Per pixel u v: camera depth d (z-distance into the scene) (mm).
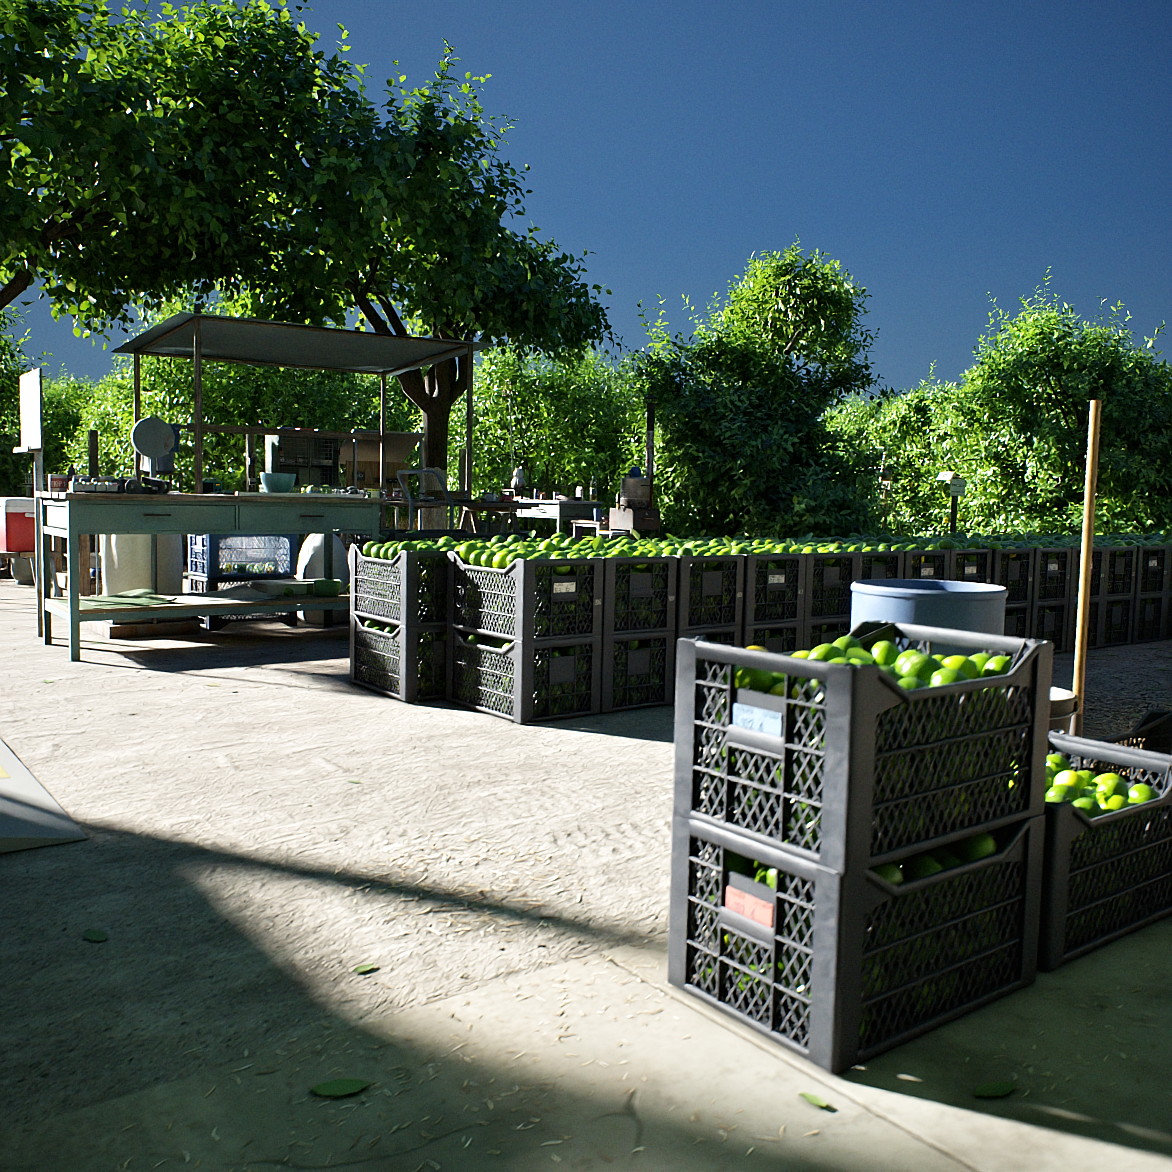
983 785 1738
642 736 3679
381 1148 1342
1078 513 14102
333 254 12225
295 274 11680
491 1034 1631
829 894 1520
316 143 10110
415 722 3846
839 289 15009
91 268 11469
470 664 4086
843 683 1491
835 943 1514
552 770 3193
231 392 16902
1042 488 13990
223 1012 1676
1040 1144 1381
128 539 5838
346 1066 1529
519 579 3792
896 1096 1485
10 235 9193
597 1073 1528
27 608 7024
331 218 10821
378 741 3530
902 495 20008
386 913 2084
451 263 11322
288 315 12041
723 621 4385
